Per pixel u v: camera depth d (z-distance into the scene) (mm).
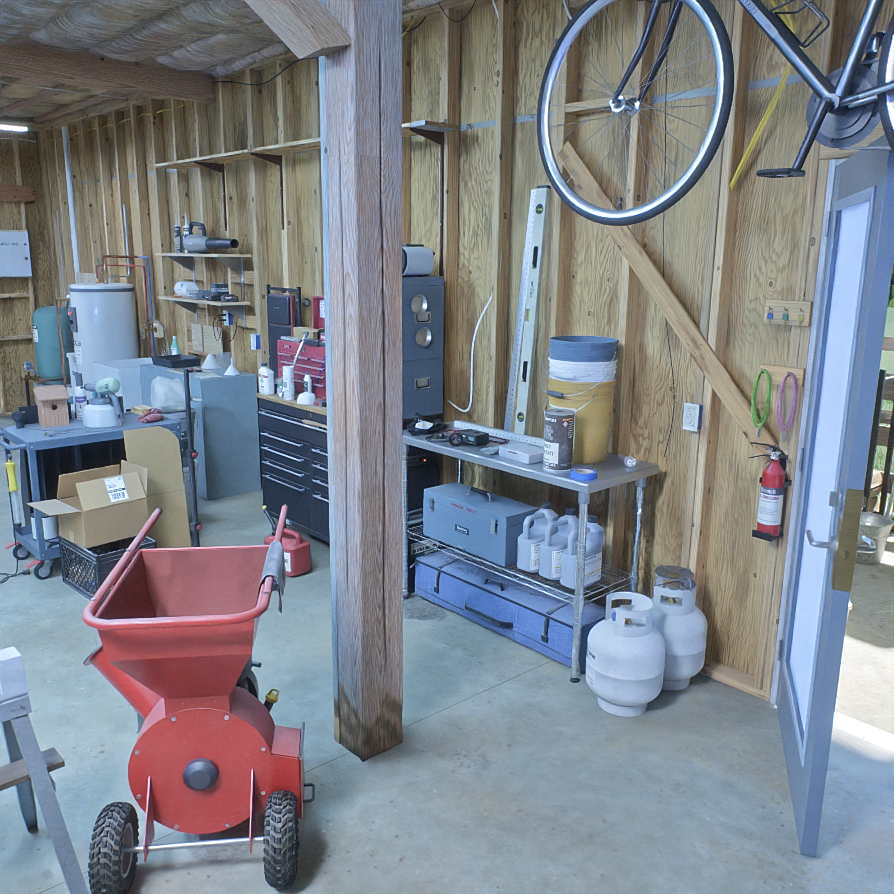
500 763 3012
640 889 2422
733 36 3145
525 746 3118
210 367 6478
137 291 7850
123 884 2309
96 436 4641
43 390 4803
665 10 3432
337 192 2622
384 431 2804
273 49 5280
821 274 3031
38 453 5009
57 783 2870
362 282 2632
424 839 2618
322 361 4871
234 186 6194
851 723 3280
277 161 5530
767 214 3239
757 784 2910
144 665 2198
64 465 5182
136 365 7342
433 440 4038
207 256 5953
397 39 2559
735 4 3121
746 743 3153
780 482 3190
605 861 2532
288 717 3292
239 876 2454
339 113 2556
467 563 4278
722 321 3393
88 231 8551
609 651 3241
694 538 3595
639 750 3101
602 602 4151
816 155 2983
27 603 4317
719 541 3608
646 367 3755
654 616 3476
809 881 2460
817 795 2496
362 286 2634
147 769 2430
